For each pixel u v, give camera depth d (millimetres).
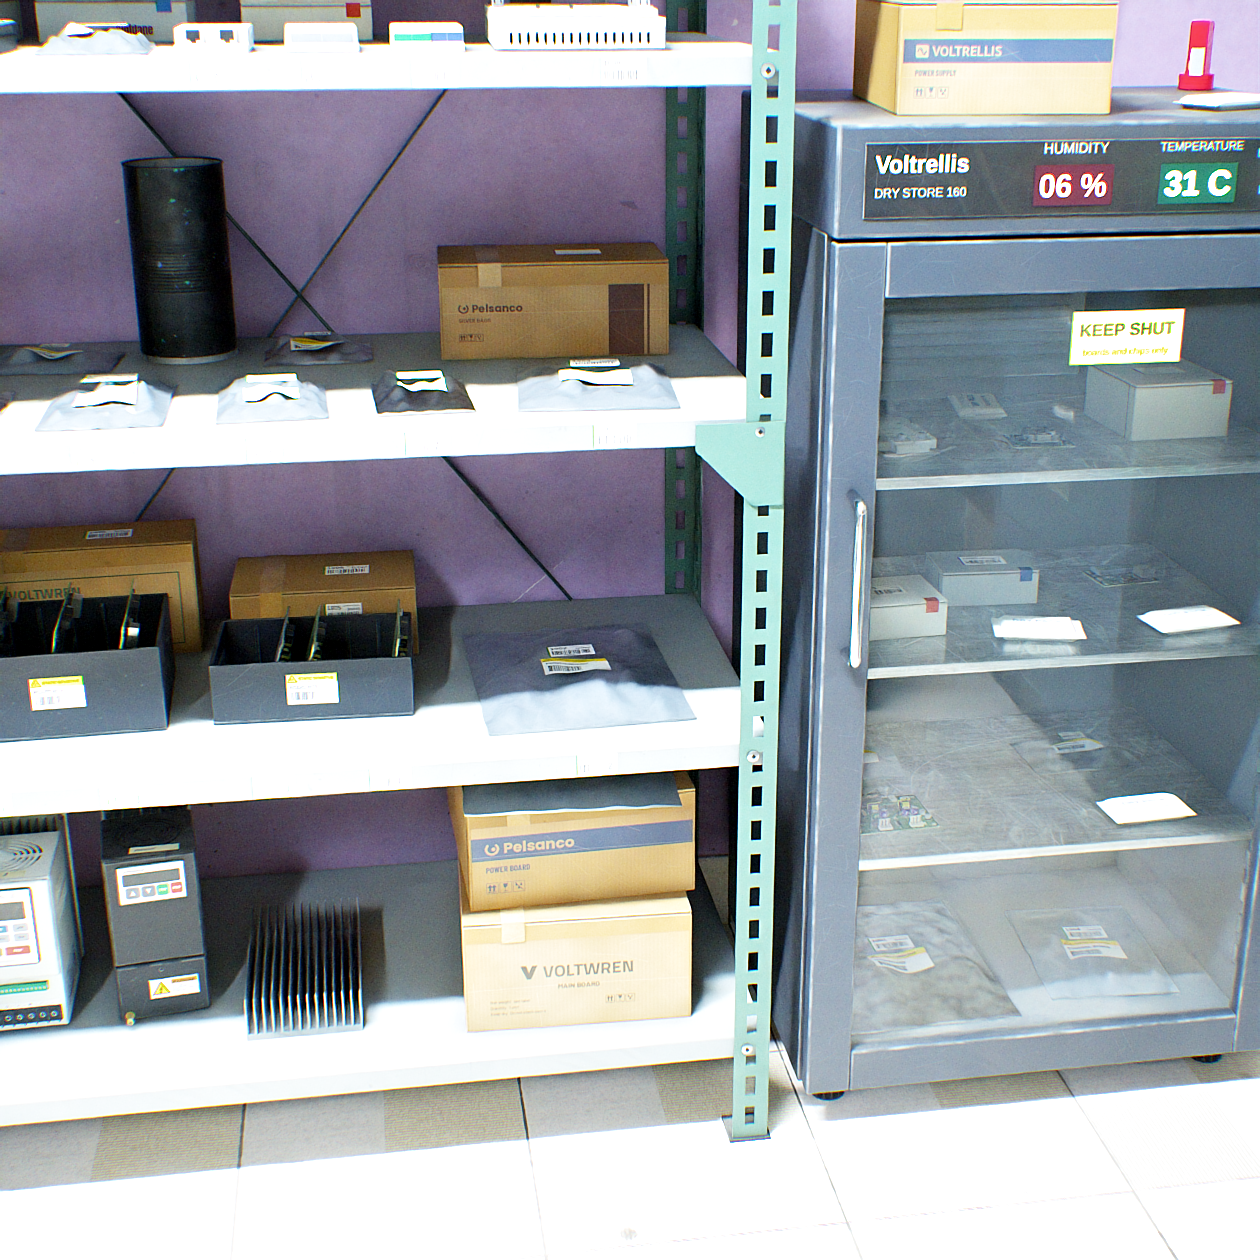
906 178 1595
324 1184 1862
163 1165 1891
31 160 1906
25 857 1875
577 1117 1969
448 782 1733
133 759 1730
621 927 1873
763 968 1861
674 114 1984
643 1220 1810
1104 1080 2035
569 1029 1900
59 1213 1819
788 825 1928
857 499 1666
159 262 1822
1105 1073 2048
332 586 1961
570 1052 1863
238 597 1939
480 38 1804
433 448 1616
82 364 1823
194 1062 1843
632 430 1640
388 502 2099
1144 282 1668
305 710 1811
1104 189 1627
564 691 1851
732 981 1989
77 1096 1788
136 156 1921
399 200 1982
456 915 2124
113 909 1855
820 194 1645
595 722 1803
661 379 1769
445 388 1701
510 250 1931
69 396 1689
